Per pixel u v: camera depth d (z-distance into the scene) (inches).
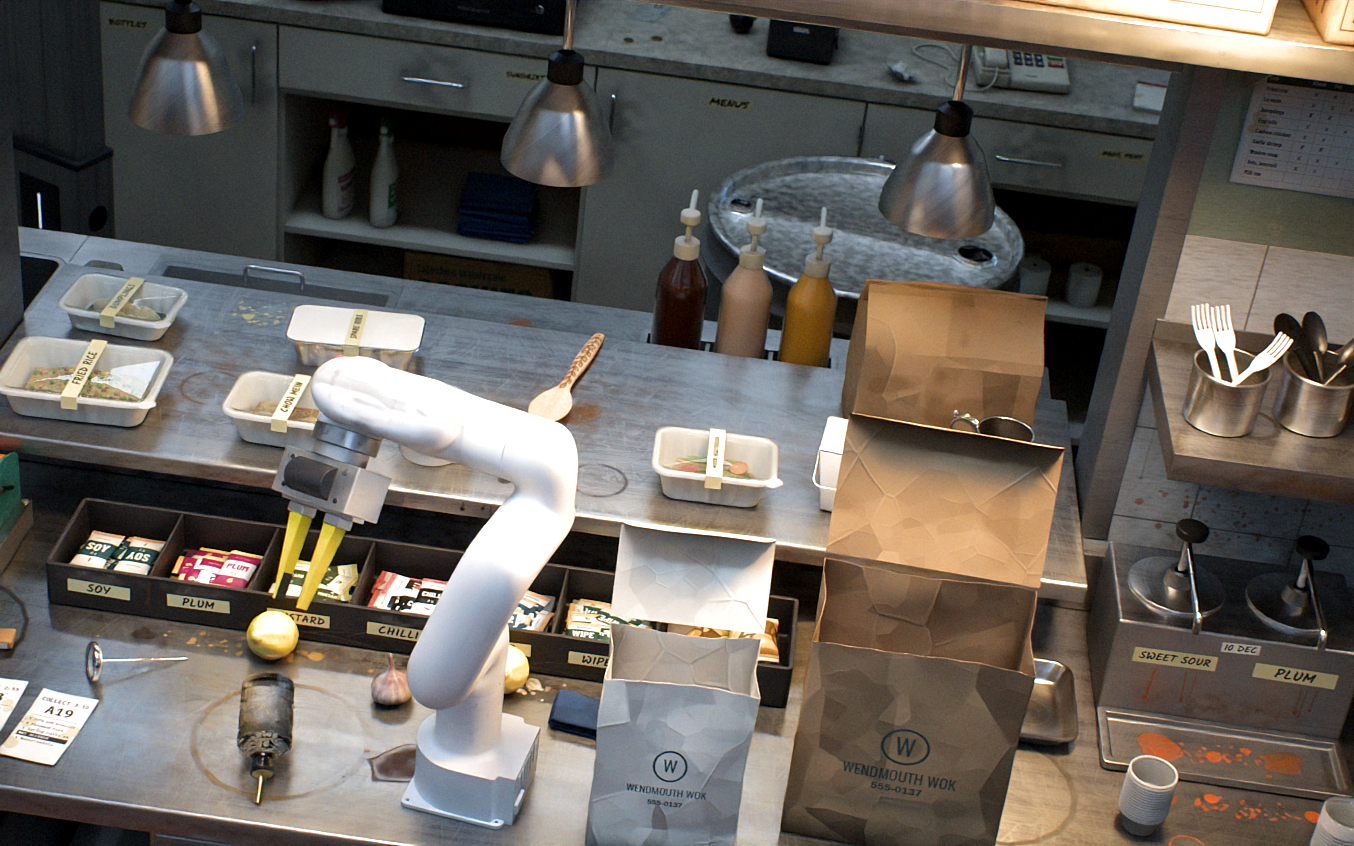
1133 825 105.84
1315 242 109.52
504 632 99.13
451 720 100.73
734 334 134.94
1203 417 104.87
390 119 192.01
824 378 130.16
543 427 92.37
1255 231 109.56
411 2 183.13
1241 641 110.96
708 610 99.78
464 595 91.67
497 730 101.99
